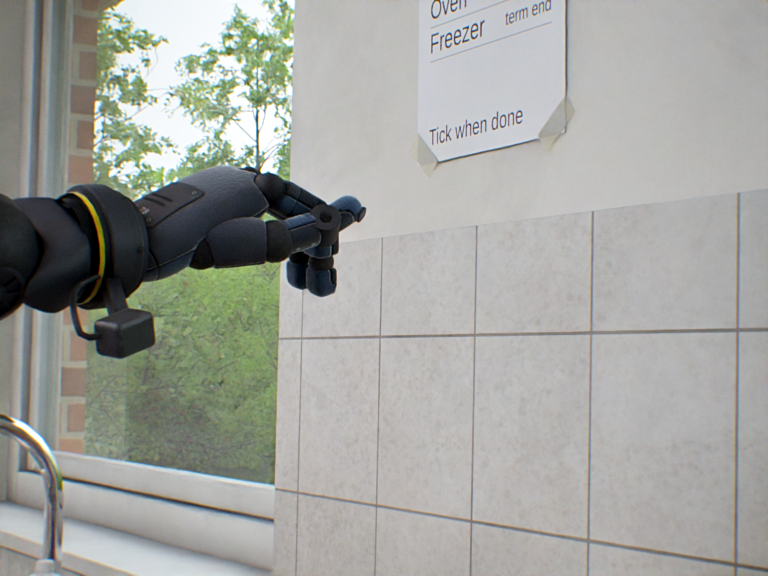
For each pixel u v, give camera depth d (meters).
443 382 1.288
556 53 1.185
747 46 1.010
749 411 0.981
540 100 1.199
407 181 1.368
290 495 1.513
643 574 1.060
